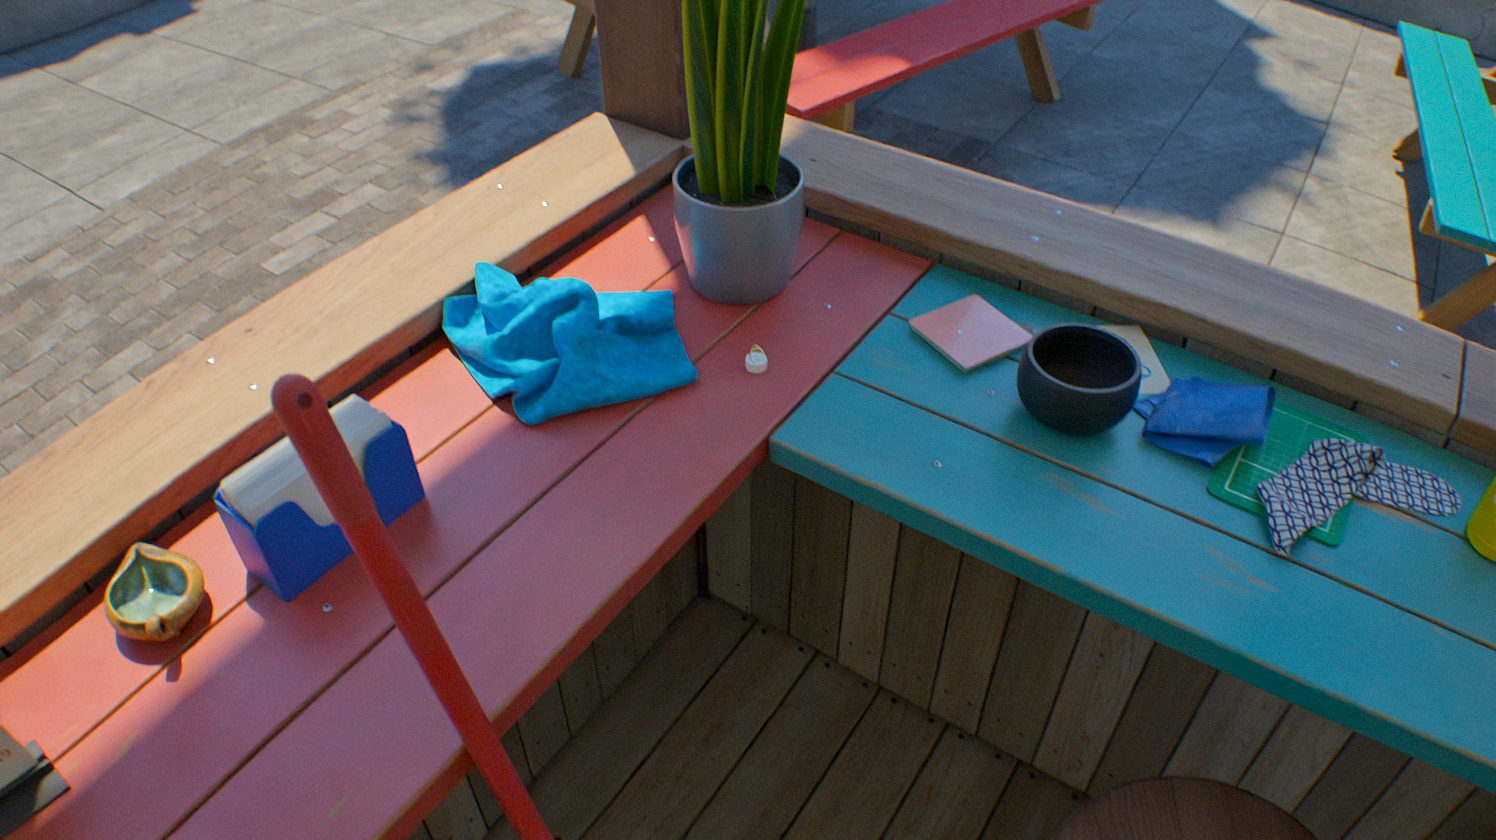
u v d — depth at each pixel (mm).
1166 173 3446
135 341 2631
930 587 1644
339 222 3079
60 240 3012
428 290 1096
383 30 4258
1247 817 934
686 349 1111
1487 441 980
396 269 1125
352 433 845
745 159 1079
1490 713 773
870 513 1621
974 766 1778
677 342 1110
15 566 788
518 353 1071
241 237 3011
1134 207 3262
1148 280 1145
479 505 930
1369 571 893
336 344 1022
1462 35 4608
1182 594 872
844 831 1684
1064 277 1163
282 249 2965
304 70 3948
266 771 722
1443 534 927
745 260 1118
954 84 3939
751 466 1010
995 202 1268
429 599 848
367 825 697
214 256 2932
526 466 969
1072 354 1066
